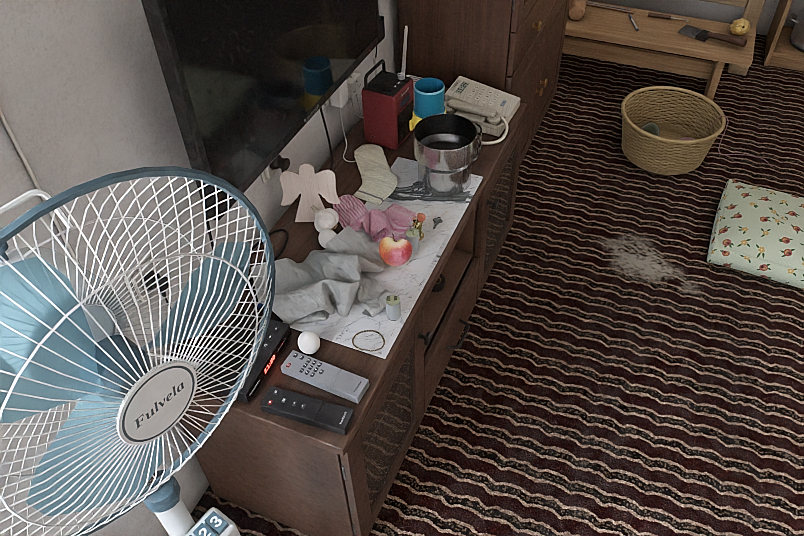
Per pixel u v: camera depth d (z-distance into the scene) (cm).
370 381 132.1
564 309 211.5
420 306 145.7
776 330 203.6
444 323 176.3
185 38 104.6
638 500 168.0
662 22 277.4
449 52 202.5
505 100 192.7
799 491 168.2
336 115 185.7
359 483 138.0
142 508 147.8
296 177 158.0
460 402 189.2
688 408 185.8
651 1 340.2
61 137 101.1
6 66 89.3
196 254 62.6
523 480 172.6
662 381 192.1
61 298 59.4
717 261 221.4
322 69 148.4
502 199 222.6
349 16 153.5
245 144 128.2
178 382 65.5
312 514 153.3
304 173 157.5
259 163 134.6
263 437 134.6
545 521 165.0
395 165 178.9
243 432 136.9
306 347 133.6
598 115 284.5
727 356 197.5
